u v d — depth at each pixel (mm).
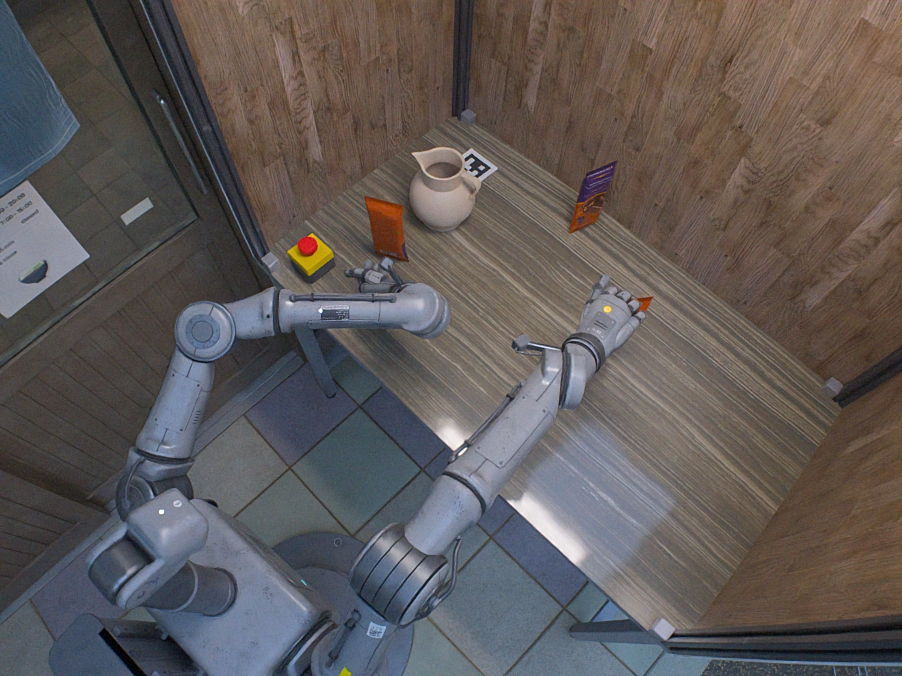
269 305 898
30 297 1123
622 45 1014
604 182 1194
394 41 1152
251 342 1858
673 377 1174
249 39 902
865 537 669
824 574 695
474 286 1259
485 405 1141
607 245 1314
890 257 891
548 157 1371
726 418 1136
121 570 524
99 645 674
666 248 1284
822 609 633
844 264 969
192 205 1306
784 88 847
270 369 2025
